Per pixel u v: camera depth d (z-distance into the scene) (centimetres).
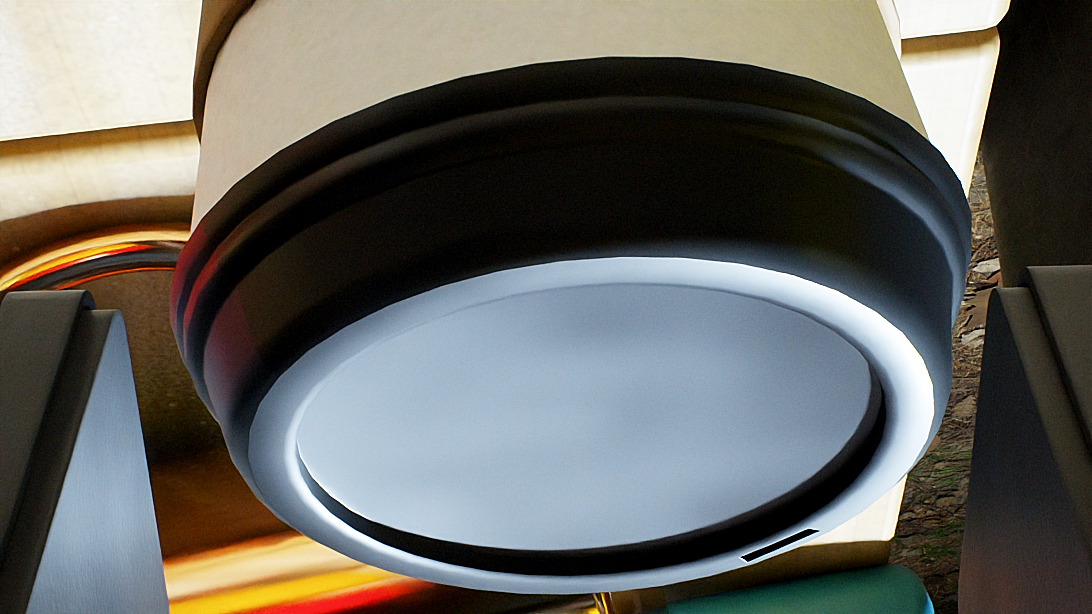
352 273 15.6
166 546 35.4
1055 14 156.9
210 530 35.4
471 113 15.3
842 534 46.4
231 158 16.8
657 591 40.0
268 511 35.3
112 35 29.4
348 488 18.3
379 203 15.5
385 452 17.8
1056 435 12.6
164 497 36.3
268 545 34.9
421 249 15.3
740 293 15.7
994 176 161.8
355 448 17.7
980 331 219.1
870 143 16.1
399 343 16.3
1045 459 12.7
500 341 16.4
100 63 29.9
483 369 16.8
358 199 15.6
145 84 30.4
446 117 15.4
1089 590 11.7
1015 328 13.6
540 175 15.2
